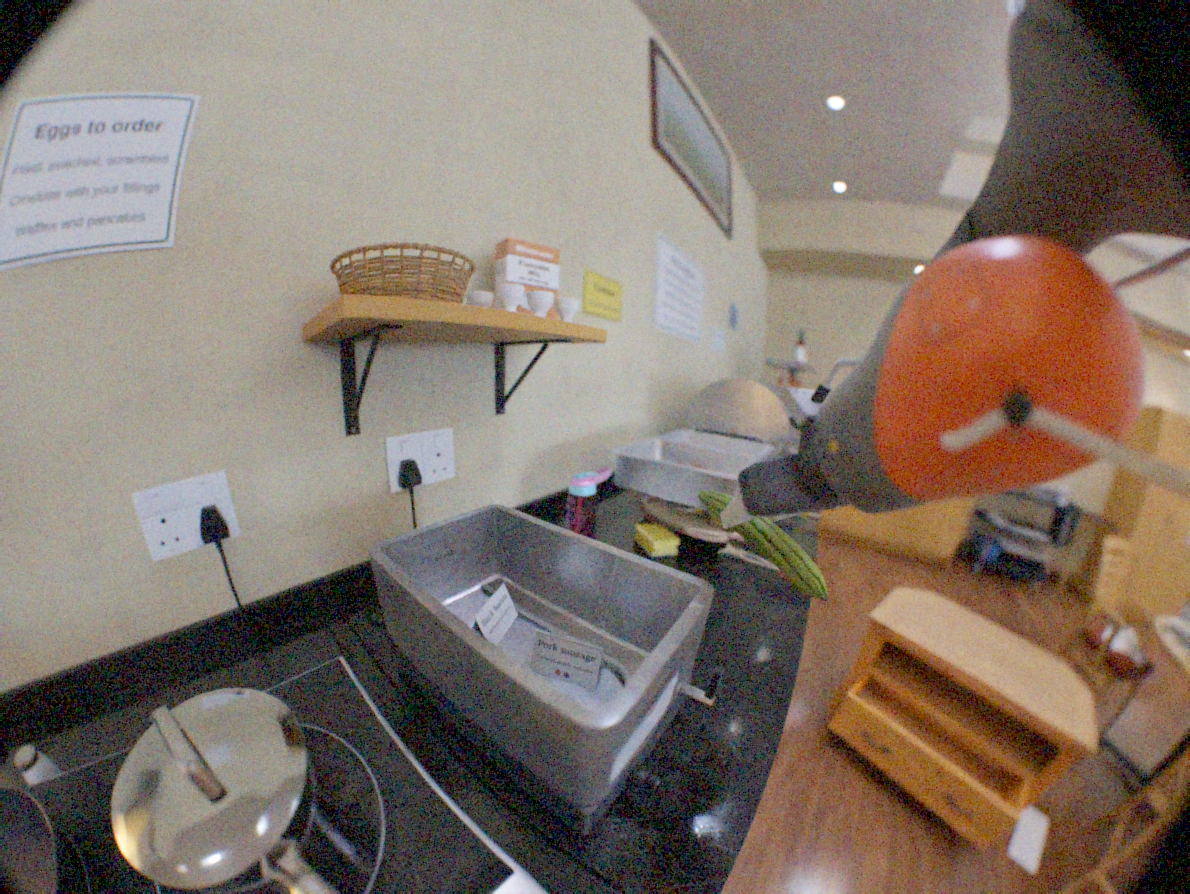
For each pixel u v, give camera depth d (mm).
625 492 1249
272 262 381
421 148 490
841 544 2768
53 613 174
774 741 342
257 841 98
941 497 141
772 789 901
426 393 676
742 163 1925
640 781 273
